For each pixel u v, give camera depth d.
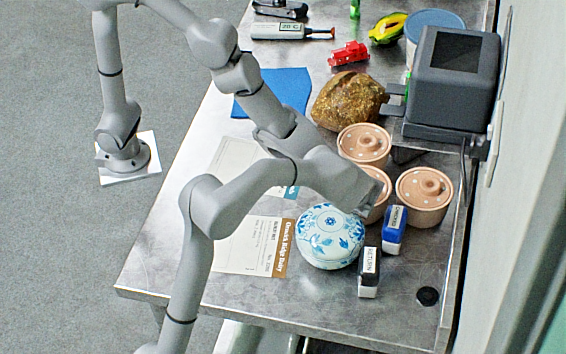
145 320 2.448
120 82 1.475
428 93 1.282
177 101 3.127
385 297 1.411
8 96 3.200
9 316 2.484
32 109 3.139
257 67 1.373
